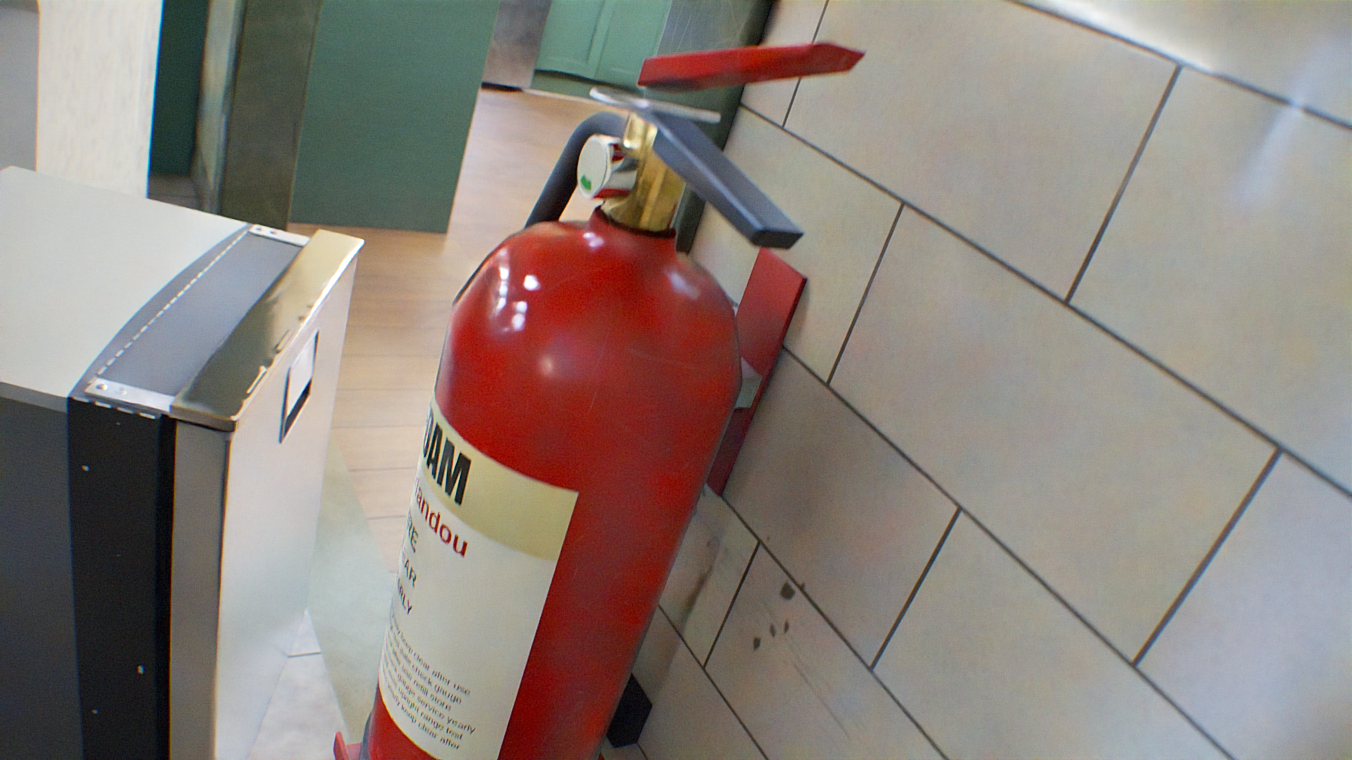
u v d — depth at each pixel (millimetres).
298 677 1307
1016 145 378
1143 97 330
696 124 540
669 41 562
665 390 411
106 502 788
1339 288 275
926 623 421
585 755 541
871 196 447
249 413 808
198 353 851
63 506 788
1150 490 331
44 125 1289
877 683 446
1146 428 333
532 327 403
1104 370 347
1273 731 291
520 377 403
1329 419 278
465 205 3196
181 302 920
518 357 404
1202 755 312
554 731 503
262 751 1182
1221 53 304
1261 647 296
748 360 520
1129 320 338
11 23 1189
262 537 979
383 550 1599
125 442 760
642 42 5142
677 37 555
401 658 504
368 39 2475
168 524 819
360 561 1558
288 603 1236
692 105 543
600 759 659
